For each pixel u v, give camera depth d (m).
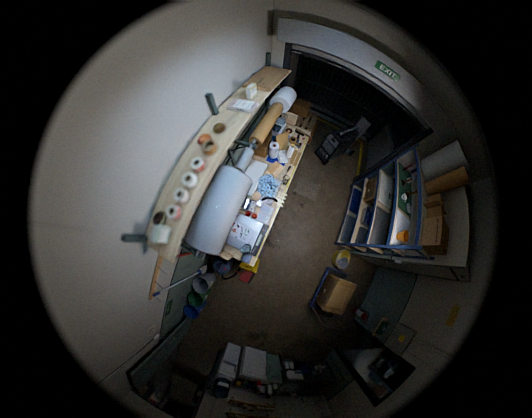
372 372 1.582
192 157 0.795
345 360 1.634
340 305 1.805
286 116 1.721
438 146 0.633
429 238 0.632
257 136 1.103
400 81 0.366
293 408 0.806
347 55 0.461
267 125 1.132
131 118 0.322
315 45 0.495
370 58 0.360
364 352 2.078
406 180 1.233
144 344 0.777
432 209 0.696
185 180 0.728
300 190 2.637
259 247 1.617
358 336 2.191
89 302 0.245
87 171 0.222
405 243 1.124
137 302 0.728
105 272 0.412
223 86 0.739
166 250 0.717
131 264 0.645
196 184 0.770
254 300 2.361
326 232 2.537
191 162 0.737
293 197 2.617
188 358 2.069
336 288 1.847
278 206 1.715
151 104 0.373
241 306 2.341
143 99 0.313
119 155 0.364
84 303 0.203
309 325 2.282
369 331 1.639
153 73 0.251
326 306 1.806
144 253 0.770
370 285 2.384
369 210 1.938
